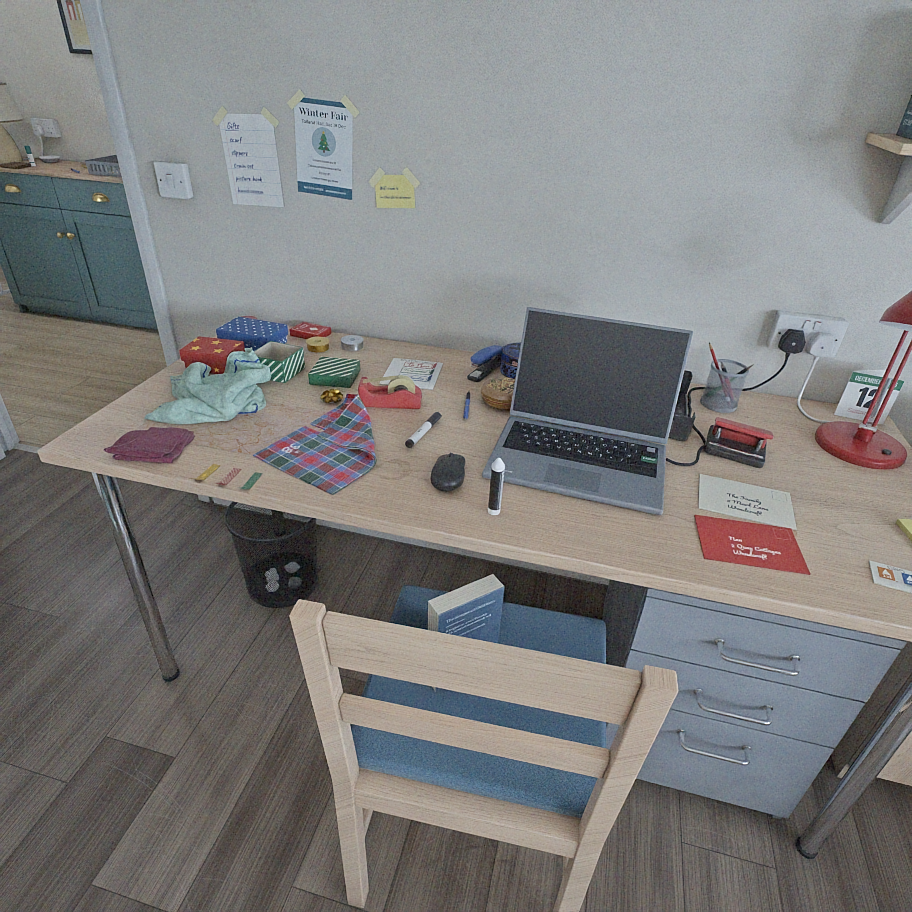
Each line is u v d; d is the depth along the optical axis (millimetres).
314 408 1350
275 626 1769
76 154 3403
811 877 1274
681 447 1272
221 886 1219
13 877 1218
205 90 1478
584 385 1262
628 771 739
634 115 1281
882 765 1108
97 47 1475
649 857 1293
